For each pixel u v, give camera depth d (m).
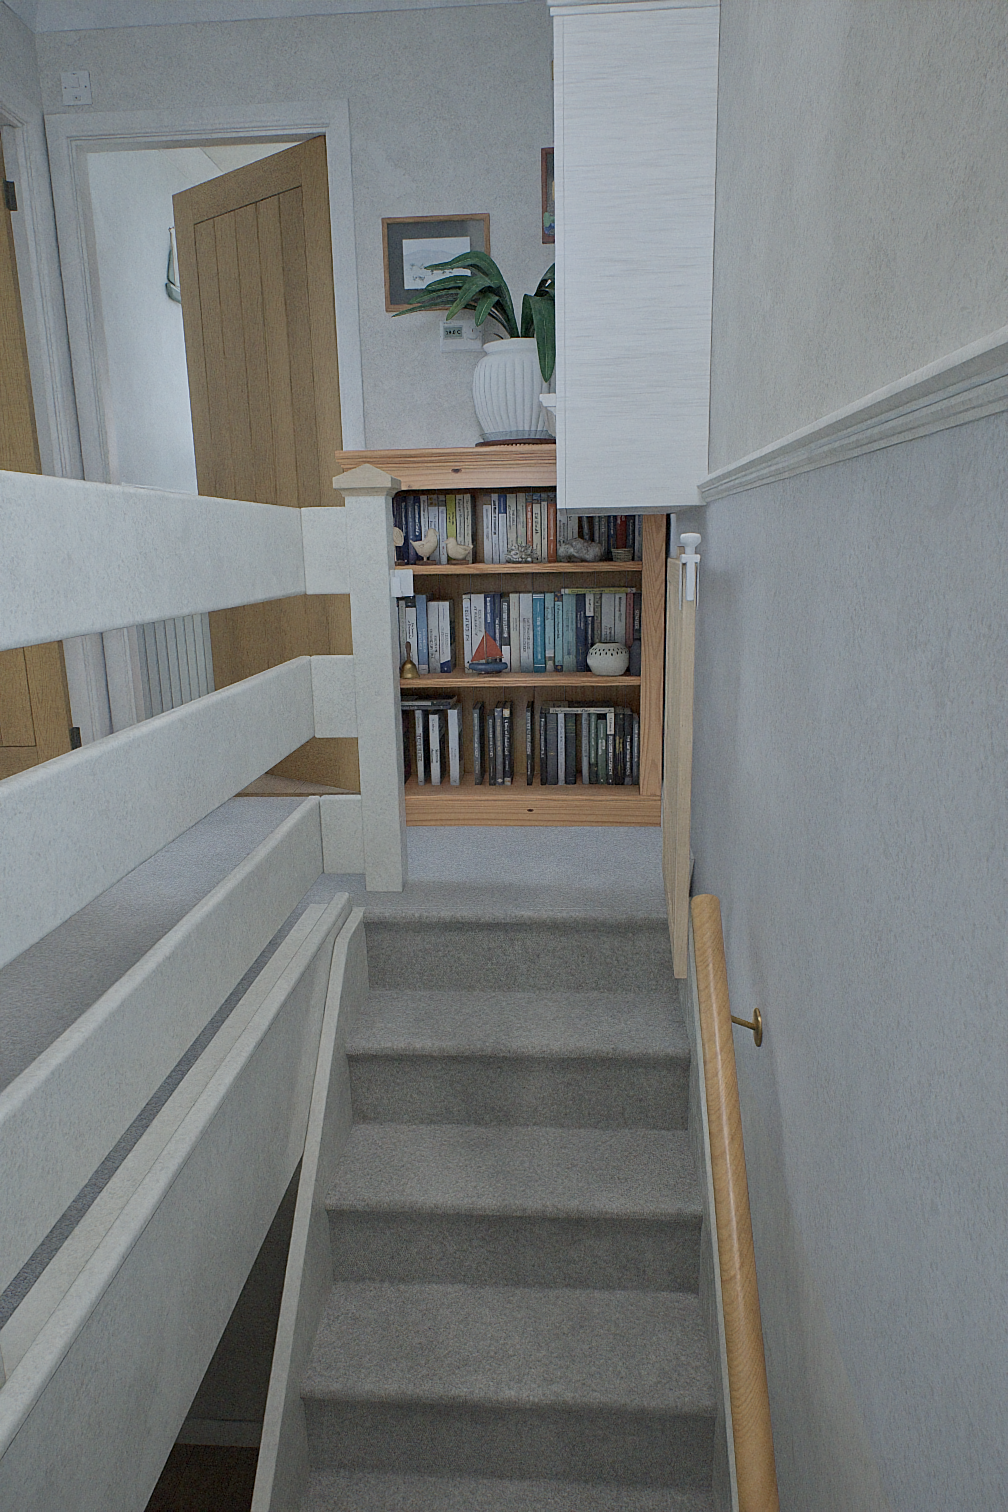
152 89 2.781
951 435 0.687
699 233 1.819
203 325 3.296
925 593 0.739
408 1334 1.795
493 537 2.821
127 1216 1.129
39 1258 1.142
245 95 2.767
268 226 3.018
